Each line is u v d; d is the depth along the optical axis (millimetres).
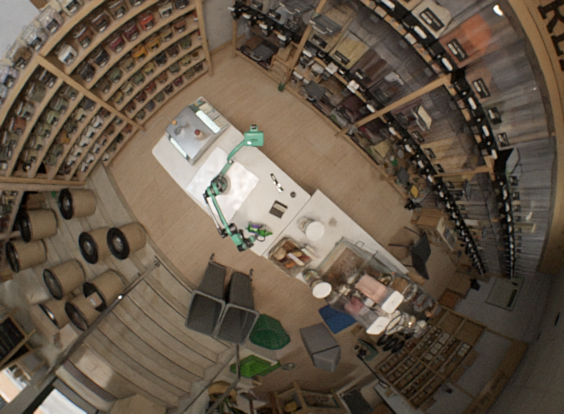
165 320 1248
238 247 804
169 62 1286
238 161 1285
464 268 2839
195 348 1203
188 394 678
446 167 1372
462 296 2501
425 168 1600
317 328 1997
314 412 1069
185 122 1076
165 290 1475
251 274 1902
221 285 1374
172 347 1076
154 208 1742
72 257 719
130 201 1638
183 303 1535
